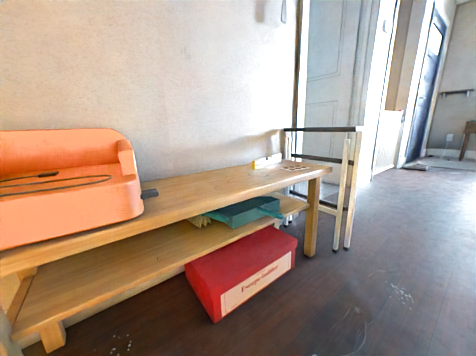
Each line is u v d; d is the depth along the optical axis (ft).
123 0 1.876
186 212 1.481
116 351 1.823
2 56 1.498
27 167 1.559
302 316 2.108
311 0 6.093
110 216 1.194
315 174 2.518
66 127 1.795
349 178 6.294
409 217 4.233
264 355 1.759
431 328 1.950
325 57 6.092
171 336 1.941
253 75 2.979
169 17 2.141
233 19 2.608
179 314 2.169
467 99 10.183
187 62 2.347
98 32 1.809
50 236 1.057
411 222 4.020
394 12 5.586
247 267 2.209
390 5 5.377
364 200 5.233
